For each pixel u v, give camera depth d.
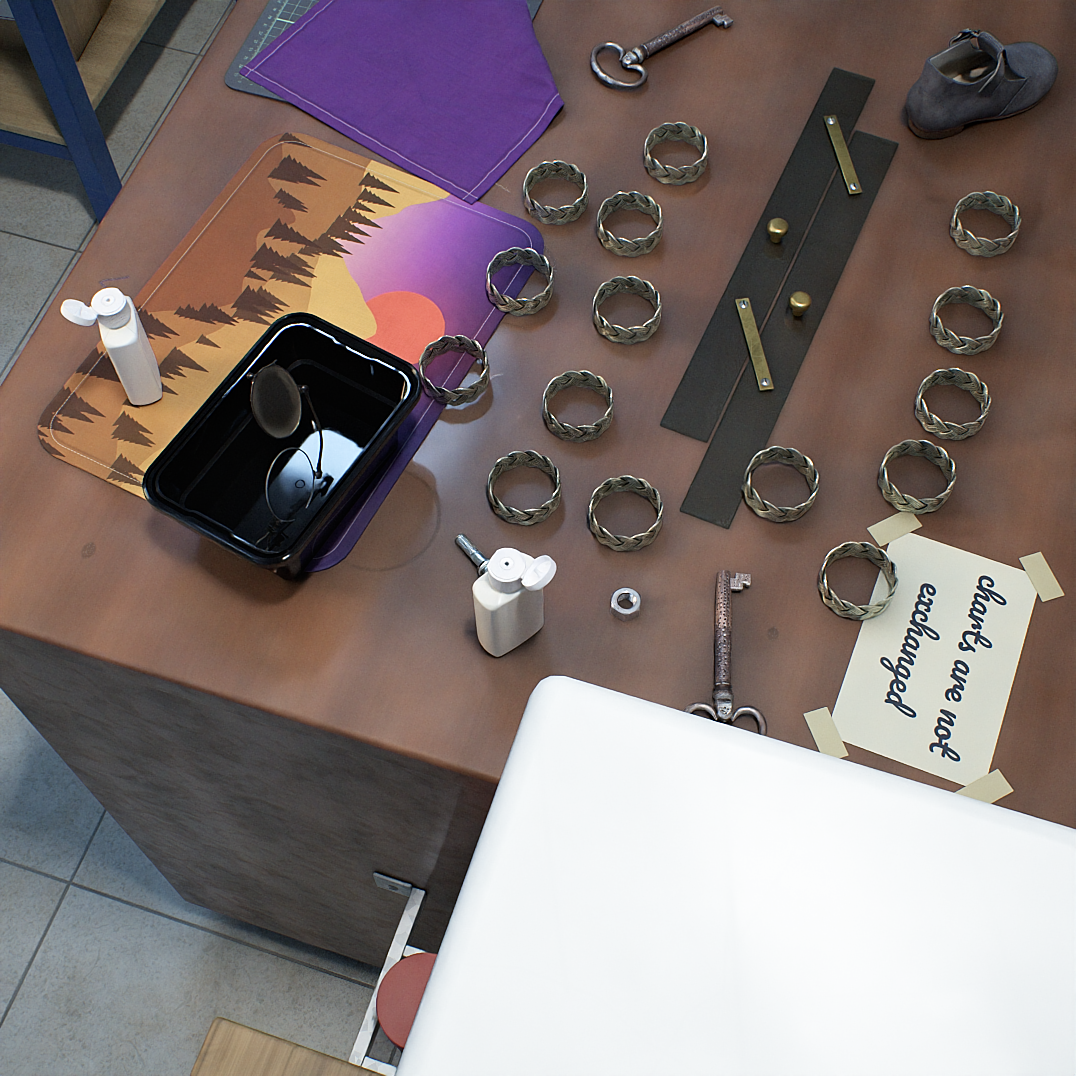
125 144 2.359
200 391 1.029
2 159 2.346
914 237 1.094
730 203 1.112
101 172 2.132
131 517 0.982
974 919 0.091
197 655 0.932
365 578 0.958
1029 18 1.207
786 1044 0.088
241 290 1.073
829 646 0.931
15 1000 1.703
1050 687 0.916
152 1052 1.673
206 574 0.960
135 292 1.075
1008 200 1.085
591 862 0.093
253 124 1.156
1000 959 0.090
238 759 1.072
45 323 1.062
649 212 1.102
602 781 0.096
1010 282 1.072
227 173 1.131
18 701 1.134
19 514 0.984
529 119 1.152
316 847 1.233
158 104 2.402
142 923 1.745
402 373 0.955
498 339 1.051
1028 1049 0.087
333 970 1.716
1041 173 1.124
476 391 1.015
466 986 0.090
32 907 1.756
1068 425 1.011
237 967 1.719
